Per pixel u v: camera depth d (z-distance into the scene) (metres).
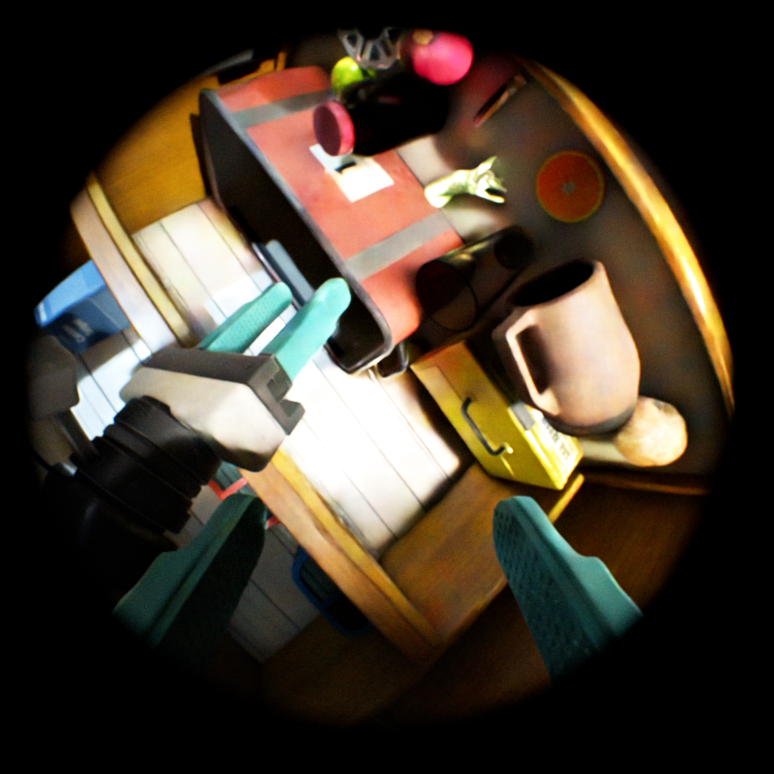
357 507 0.670
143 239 0.598
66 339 0.376
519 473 0.557
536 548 0.078
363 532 0.666
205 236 0.642
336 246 0.374
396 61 0.309
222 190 0.574
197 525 0.564
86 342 0.406
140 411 0.145
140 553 0.127
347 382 0.701
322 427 0.669
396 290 0.391
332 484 0.660
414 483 0.720
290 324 0.202
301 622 0.597
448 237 0.439
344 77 0.351
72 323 0.365
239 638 0.553
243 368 0.159
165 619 0.054
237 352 0.235
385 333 0.383
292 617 0.593
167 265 0.609
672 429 0.328
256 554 0.101
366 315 0.655
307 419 0.661
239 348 0.236
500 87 0.272
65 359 0.098
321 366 0.687
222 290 0.640
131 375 0.562
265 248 0.606
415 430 0.739
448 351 0.502
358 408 0.701
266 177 0.612
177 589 0.062
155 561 0.070
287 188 0.357
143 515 0.127
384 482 0.697
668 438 0.329
